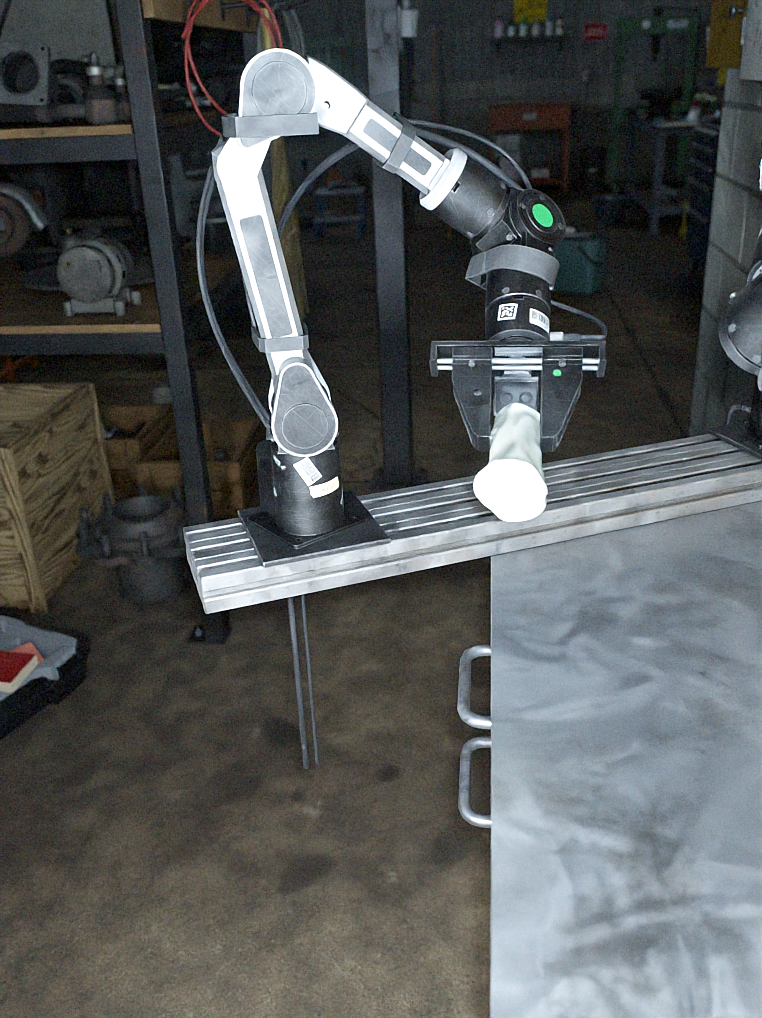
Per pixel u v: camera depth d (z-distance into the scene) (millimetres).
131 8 1805
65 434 2729
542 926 556
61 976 1534
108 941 1593
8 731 2110
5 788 1952
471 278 888
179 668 2326
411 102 10971
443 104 10943
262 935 1592
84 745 2069
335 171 11141
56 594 2690
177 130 2022
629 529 1024
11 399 2915
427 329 5272
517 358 805
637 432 3677
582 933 551
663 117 8325
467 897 1647
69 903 1671
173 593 2640
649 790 656
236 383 4484
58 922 1634
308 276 6804
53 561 2659
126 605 2616
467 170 817
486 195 824
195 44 5071
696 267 6218
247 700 2195
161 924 1621
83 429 2854
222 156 781
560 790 660
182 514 2635
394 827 1807
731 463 1076
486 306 830
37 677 2169
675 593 897
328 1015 1451
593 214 9023
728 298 2698
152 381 4570
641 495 1013
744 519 1034
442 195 820
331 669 2295
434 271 6783
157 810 1875
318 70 764
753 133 2456
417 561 951
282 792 1908
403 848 1757
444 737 2044
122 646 2427
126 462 3159
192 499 2245
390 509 1000
